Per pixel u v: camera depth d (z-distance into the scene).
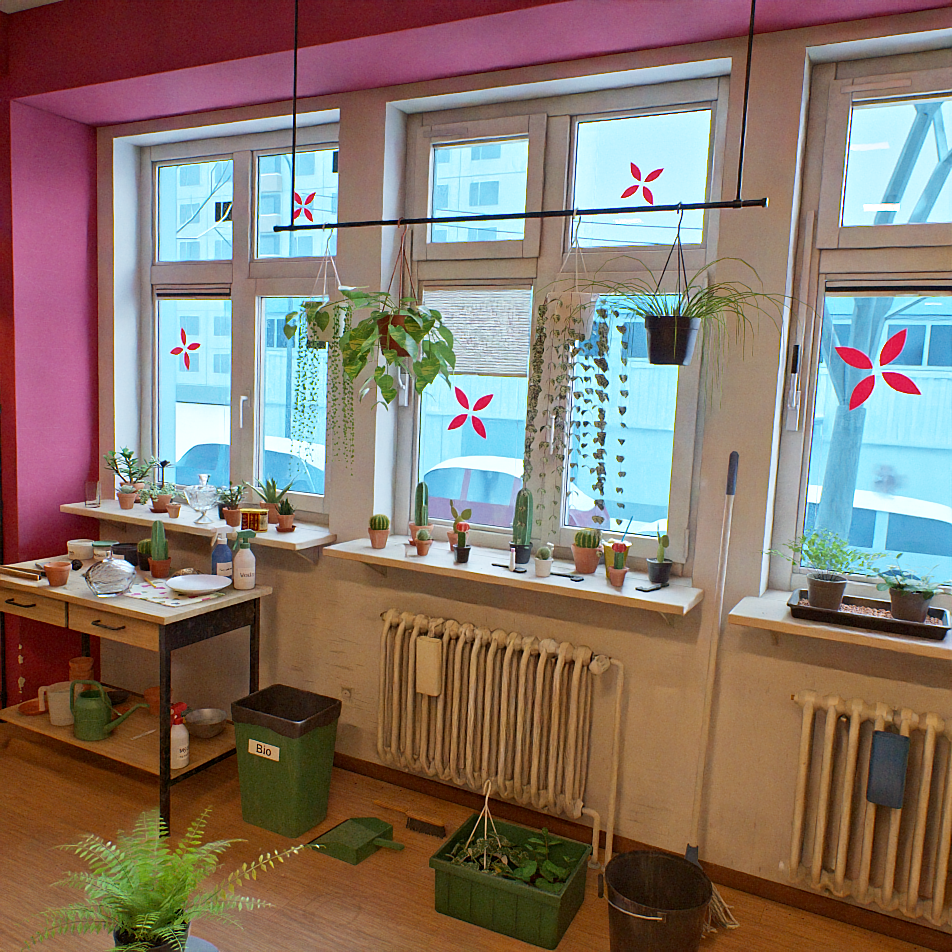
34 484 3.612
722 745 2.658
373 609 3.238
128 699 3.422
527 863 2.533
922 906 2.307
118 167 3.711
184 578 3.051
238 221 3.567
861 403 2.548
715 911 2.482
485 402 3.134
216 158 3.613
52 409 3.653
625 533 2.725
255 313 3.544
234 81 3.036
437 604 3.103
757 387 2.520
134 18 3.018
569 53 2.641
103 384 3.831
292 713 3.053
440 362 2.636
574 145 2.878
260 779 2.870
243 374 3.600
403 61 2.770
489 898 2.406
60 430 3.696
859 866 2.498
